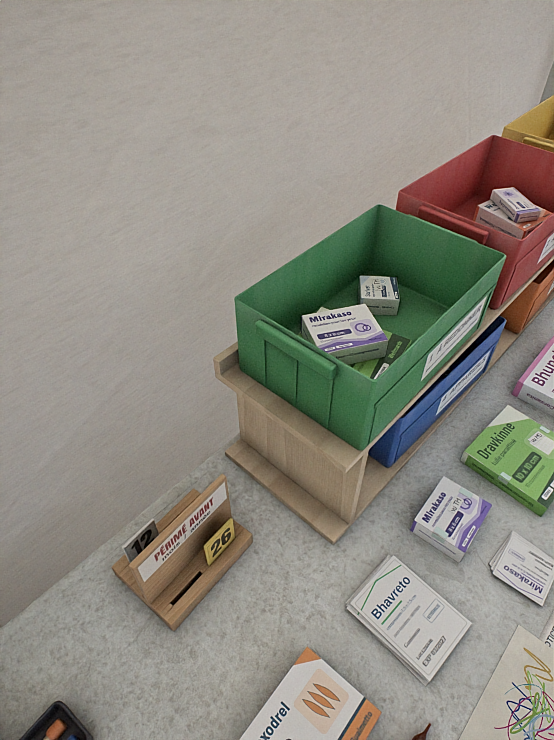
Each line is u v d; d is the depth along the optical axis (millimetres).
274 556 709
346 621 650
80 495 828
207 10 578
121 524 958
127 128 576
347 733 548
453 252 715
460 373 809
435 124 1138
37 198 539
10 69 464
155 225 673
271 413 636
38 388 661
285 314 705
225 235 781
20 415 661
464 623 638
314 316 673
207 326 858
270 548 717
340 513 728
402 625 636
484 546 720
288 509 758
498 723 576
